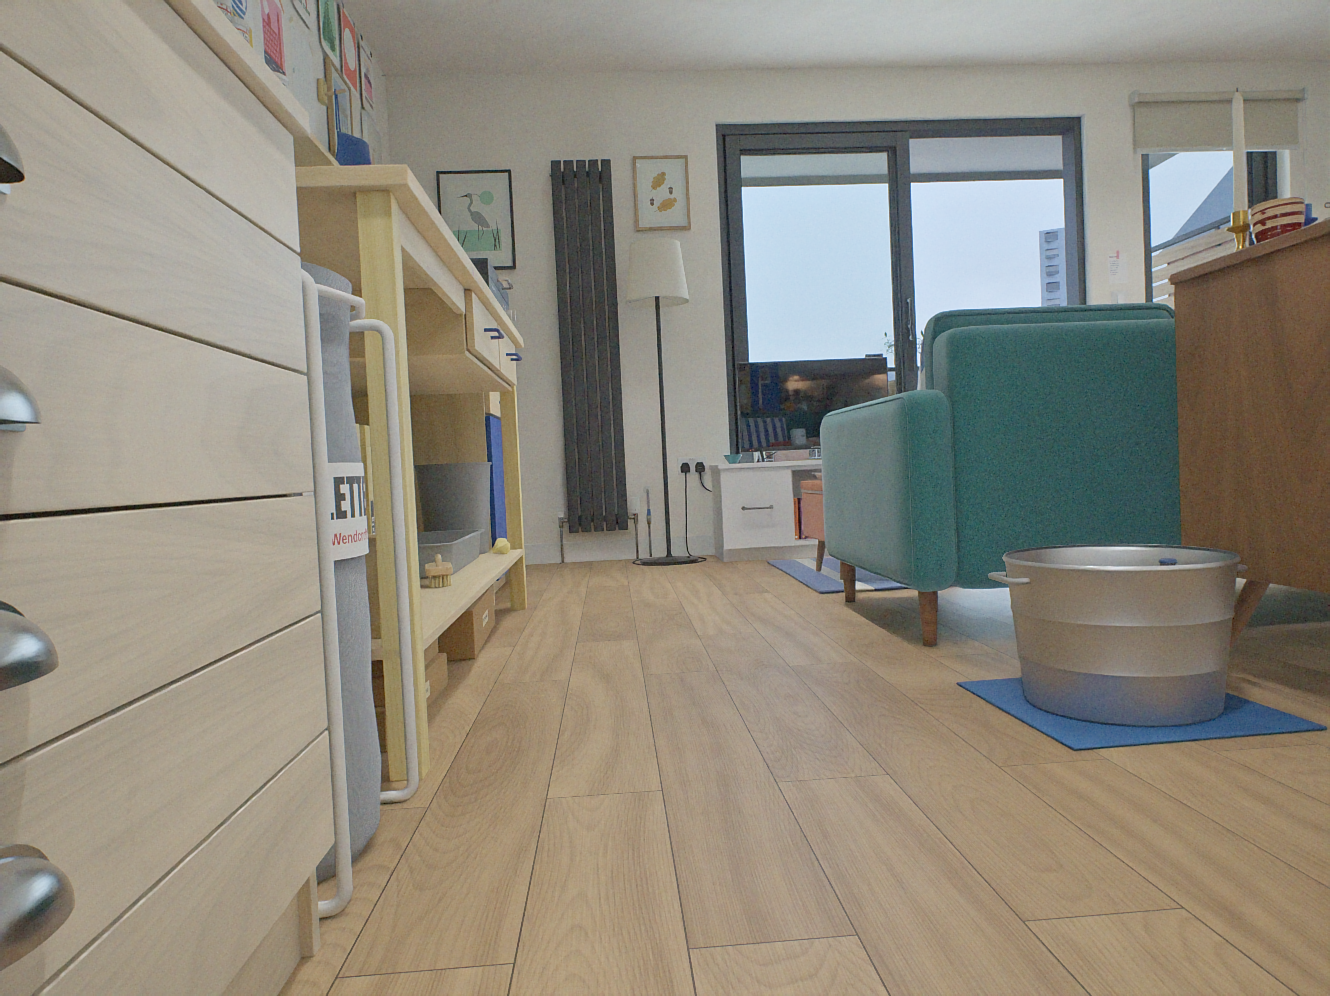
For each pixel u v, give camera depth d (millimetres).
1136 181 4532
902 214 4501
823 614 2565
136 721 513
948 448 2005
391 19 3750
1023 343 2012
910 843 1021
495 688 1857
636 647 2216
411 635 1308
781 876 955
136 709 514
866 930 838
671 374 4400
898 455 2043
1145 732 1359
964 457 2014
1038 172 6381
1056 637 1442
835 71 4411
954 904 878
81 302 483
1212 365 1635
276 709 722
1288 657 1808
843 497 2535
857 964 782
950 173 6310
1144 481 2036
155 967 521
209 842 595
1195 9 3987
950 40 4176
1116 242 4534
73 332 470
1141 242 4543
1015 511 2019
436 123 4288
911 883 926
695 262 4392
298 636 780
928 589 2034
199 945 575
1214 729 1358
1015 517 2019
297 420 804
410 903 933
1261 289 1505
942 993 734
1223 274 1595
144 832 516
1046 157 6061
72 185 476
